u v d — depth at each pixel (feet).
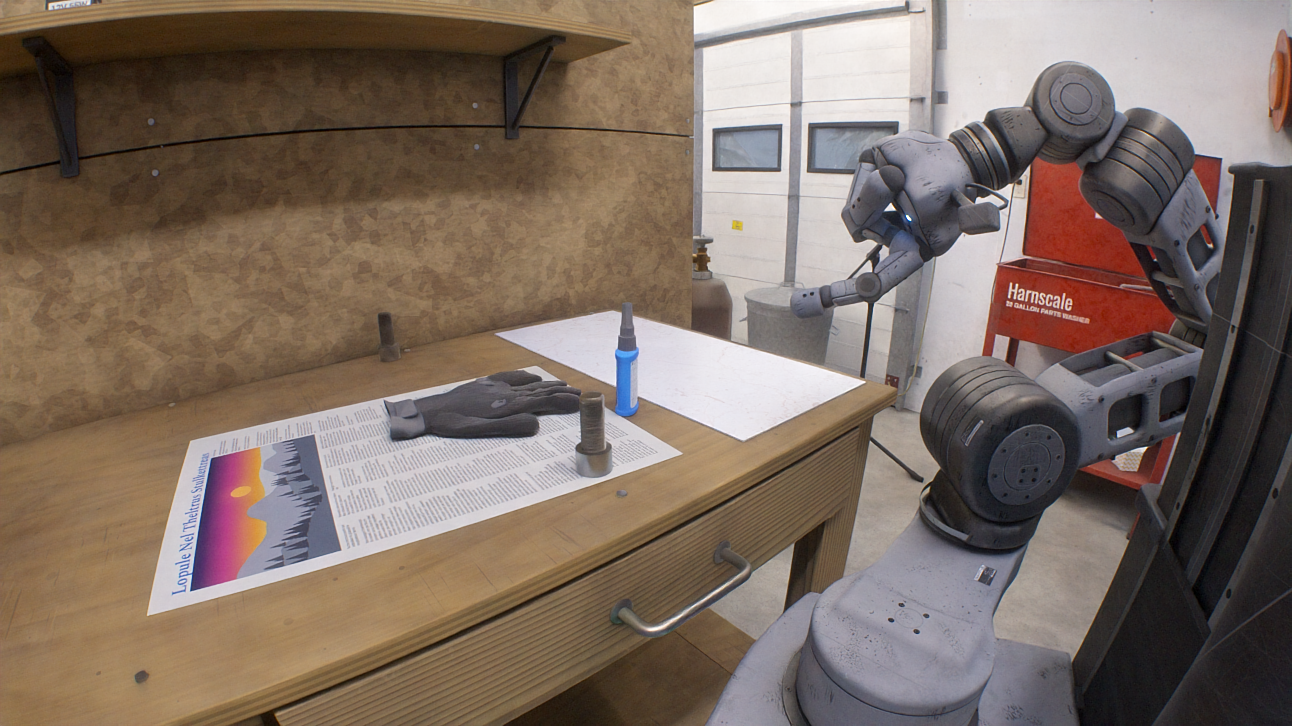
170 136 1.698
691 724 2.410
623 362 1.762
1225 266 0.794
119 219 1.649
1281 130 3.942
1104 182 1.066
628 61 3.014
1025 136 1.137
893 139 1.266
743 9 9.891
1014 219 7.217
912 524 1.484
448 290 2.711
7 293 1.394
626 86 3.056
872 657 1.052
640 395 1.989
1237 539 0.642
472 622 1.002
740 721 1.179
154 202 1.728
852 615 1.155
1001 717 1.084
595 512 1.294
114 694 0.651
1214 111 4.581
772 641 1.425
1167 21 4.673
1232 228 0.763
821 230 9.784
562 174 2.954
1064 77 1.055
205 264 1.932
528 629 1.109
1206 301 1.059
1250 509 0.622
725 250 11.689
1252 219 0.669
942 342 8.620
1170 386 1.164
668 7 3.078
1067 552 5.251
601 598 1.232
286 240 2.137
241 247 2.016
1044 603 4.563
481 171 2.650
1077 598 4.540
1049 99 1.085
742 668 1.339
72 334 1.614
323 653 0.834
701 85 11.035
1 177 1.277
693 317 4.816
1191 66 4.633
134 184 1.654
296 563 1.059
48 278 1.502
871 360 9.596
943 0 7.001
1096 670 1.047
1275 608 0.307
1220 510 0.709
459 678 1.019
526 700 1.161
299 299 2.240
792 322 8.458
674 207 3.543
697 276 4.884
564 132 2.888
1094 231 6.227
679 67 3.262
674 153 3.424
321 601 0.959
